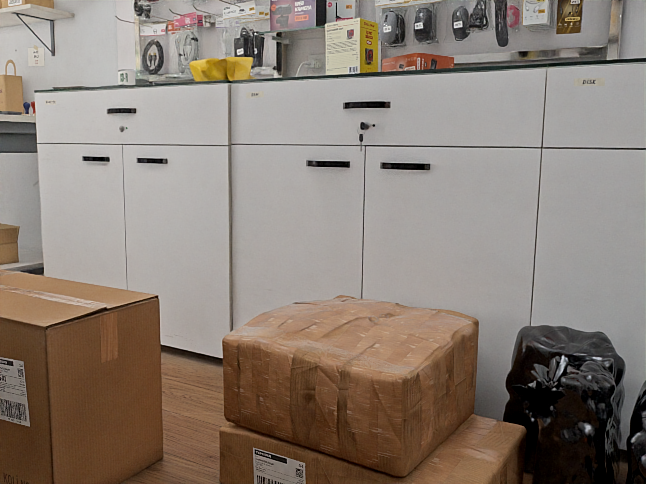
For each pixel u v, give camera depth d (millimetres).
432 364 1243
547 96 1572
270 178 2034
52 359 1265
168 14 2722
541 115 1589
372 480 1231
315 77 1903
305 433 1299
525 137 1615
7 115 2766
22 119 2829
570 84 1542
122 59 2893
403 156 1791
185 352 2395
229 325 2182
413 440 1191
